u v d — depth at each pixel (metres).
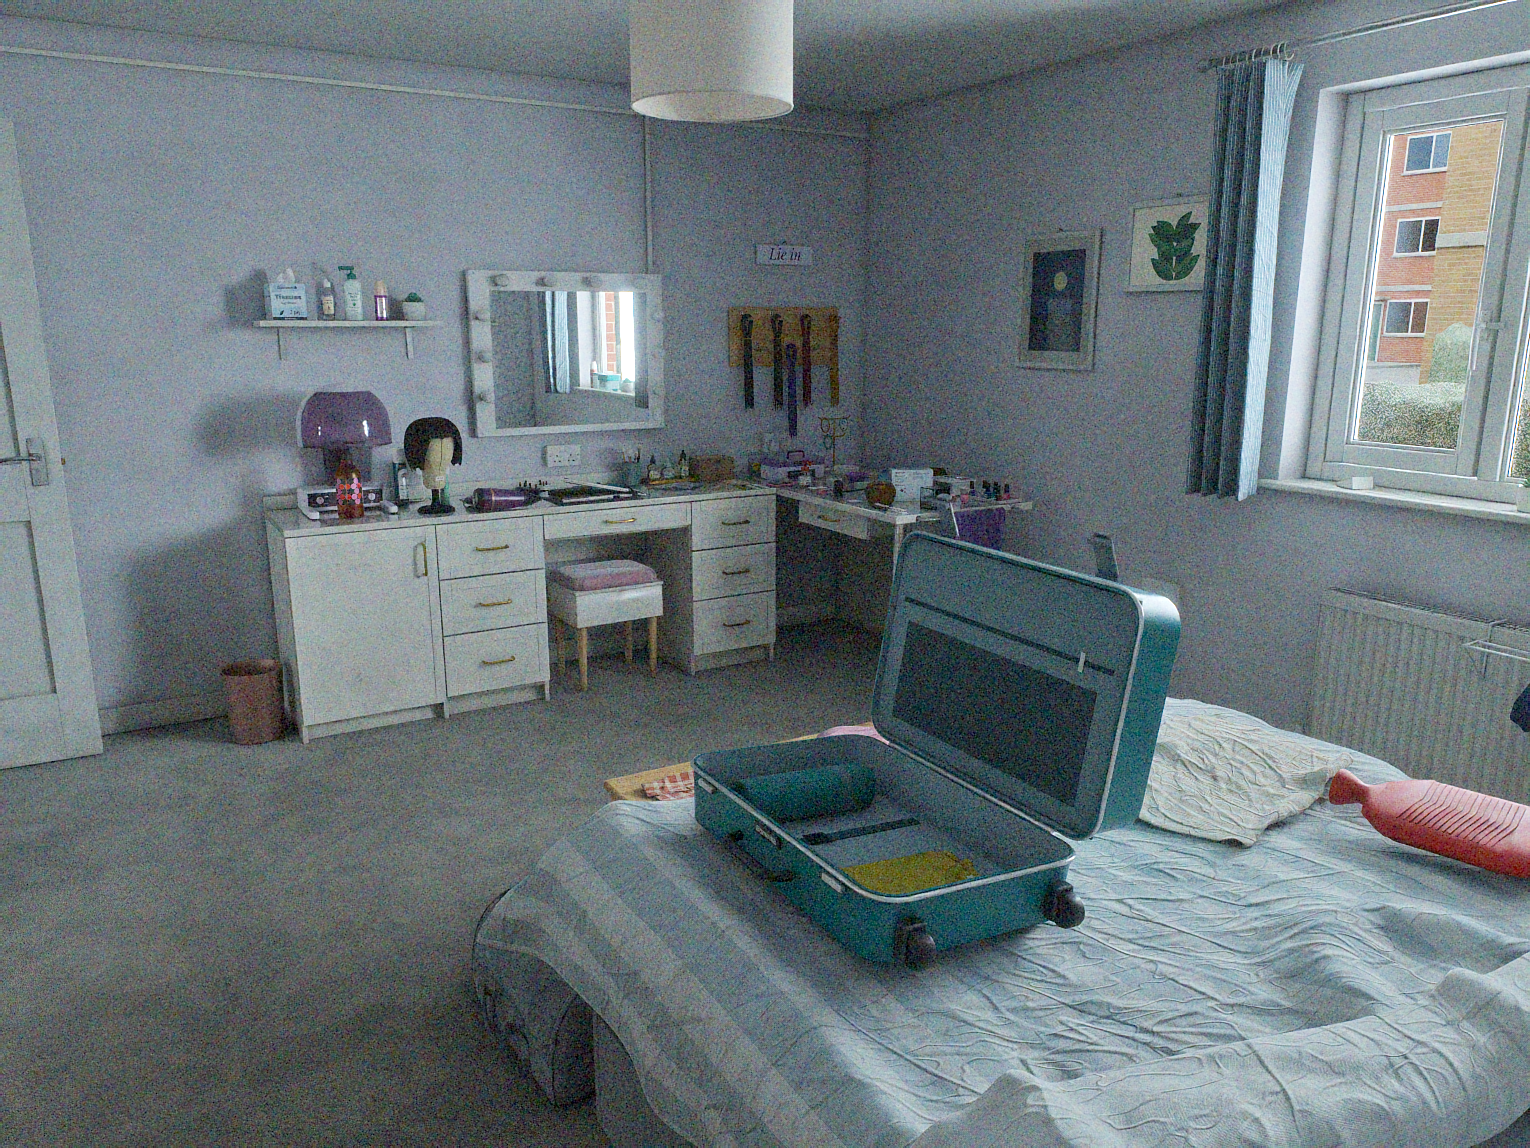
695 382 4.910
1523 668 2.886
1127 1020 1.359
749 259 4.926
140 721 4.027
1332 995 1.360
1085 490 4.230
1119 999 1.395
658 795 2.360
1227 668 3.777
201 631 4.086
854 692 4.443
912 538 1.910
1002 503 4.244
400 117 4.086
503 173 4.313
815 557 5.427
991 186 4.469
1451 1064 1.160
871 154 5.105
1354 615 3.265
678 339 4.828
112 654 3.952
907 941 1.375
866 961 1.466
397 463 4.172
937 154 4.722
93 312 3.722
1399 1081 1.127
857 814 1.847
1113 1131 1.030
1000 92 4.367
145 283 3.781
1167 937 1.535
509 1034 2.167
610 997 1.678
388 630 3.957
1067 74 4.069
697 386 4.919
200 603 4.065
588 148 4.463
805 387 5.098
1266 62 3.147
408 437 3.976
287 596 3.817
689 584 4.575
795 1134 1.234
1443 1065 1.156
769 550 4.710
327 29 3.622
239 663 3.978
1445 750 3.084
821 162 5.014
